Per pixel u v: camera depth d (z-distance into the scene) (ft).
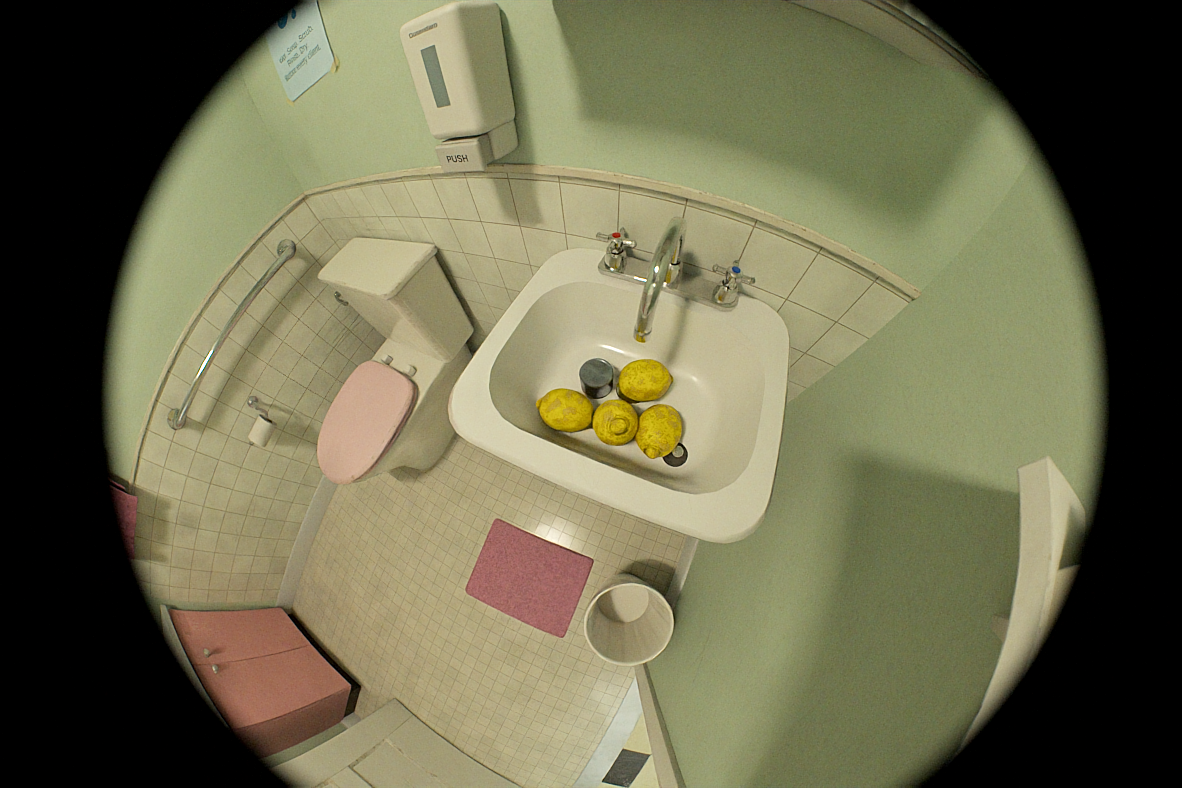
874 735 0.292
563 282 1.528
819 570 1.088
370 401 2.604
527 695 2.487
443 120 0.815
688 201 1.160
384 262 1.978
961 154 0.333
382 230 2.120
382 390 2.660
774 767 0.496
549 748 2.113
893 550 0.720
